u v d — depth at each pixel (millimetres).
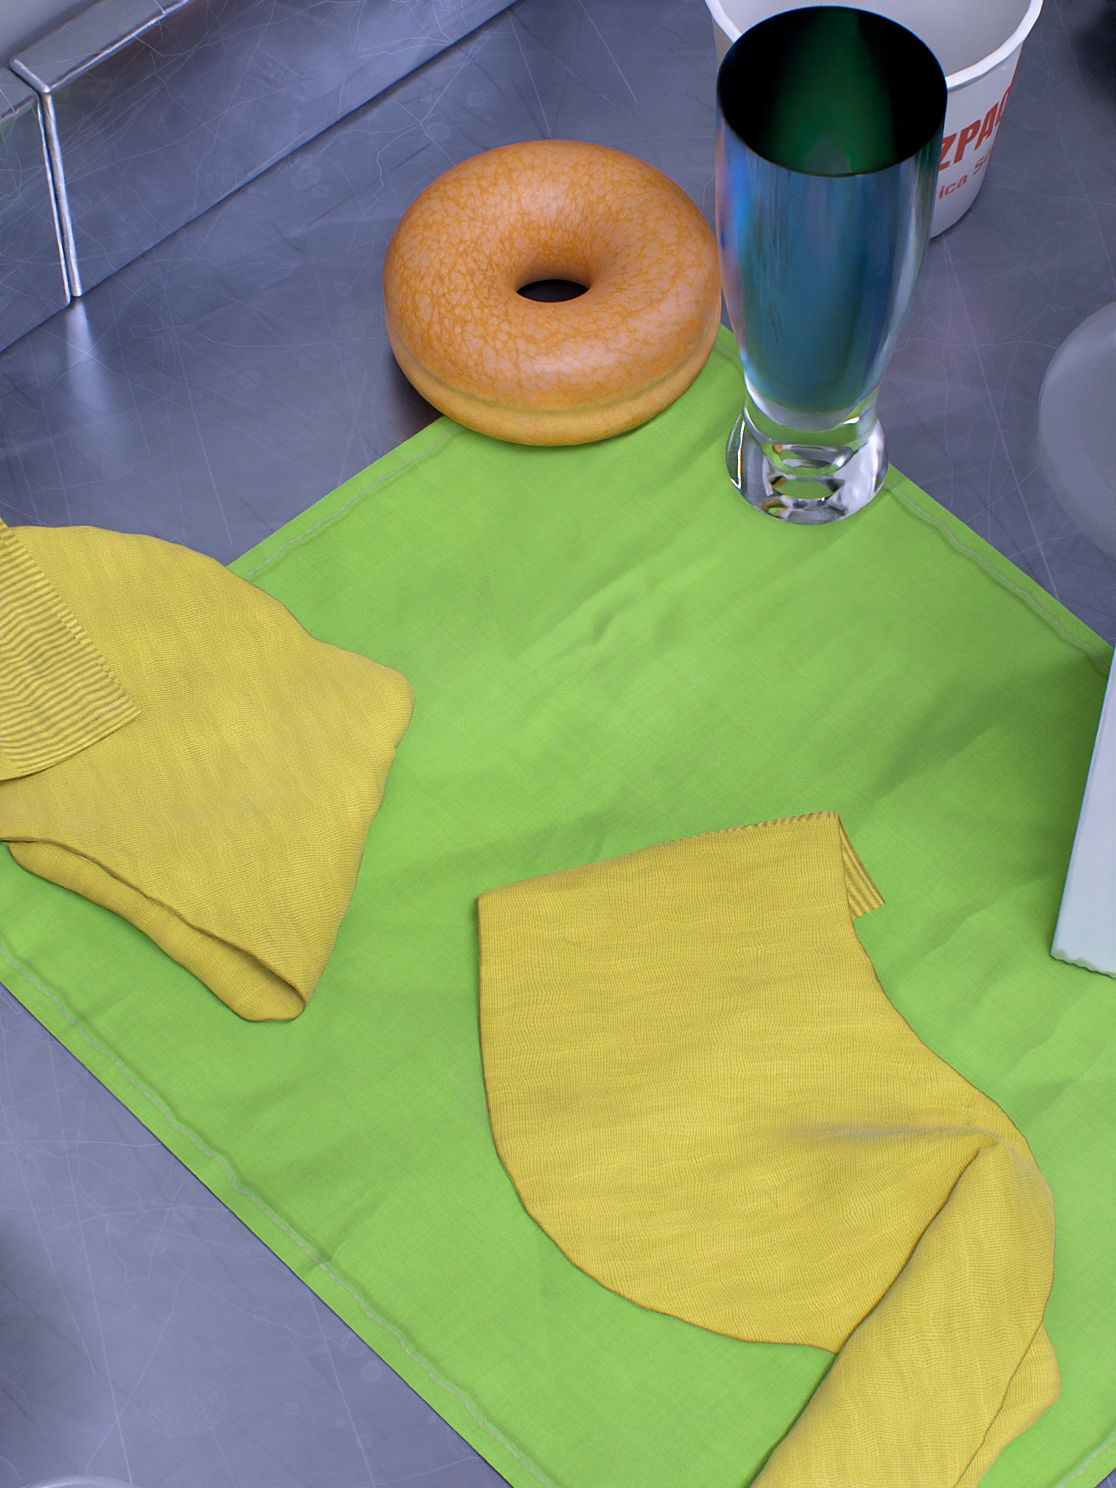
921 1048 1033
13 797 1070
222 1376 988
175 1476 974
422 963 1049
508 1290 999
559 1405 983
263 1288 1001
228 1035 1038
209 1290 1000
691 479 1132
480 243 1129
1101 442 1141
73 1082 1031
